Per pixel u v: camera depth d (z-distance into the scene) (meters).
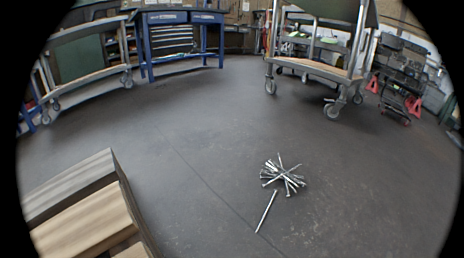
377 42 1.666
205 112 0.913
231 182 0.519
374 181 0.533
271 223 0.410
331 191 0.498
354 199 0.467
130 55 2.642
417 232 0.322
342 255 0.323
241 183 0.518
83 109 1.053
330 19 1.145
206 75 1.718
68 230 0.193
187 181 0.511
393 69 1.744
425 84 1.334
